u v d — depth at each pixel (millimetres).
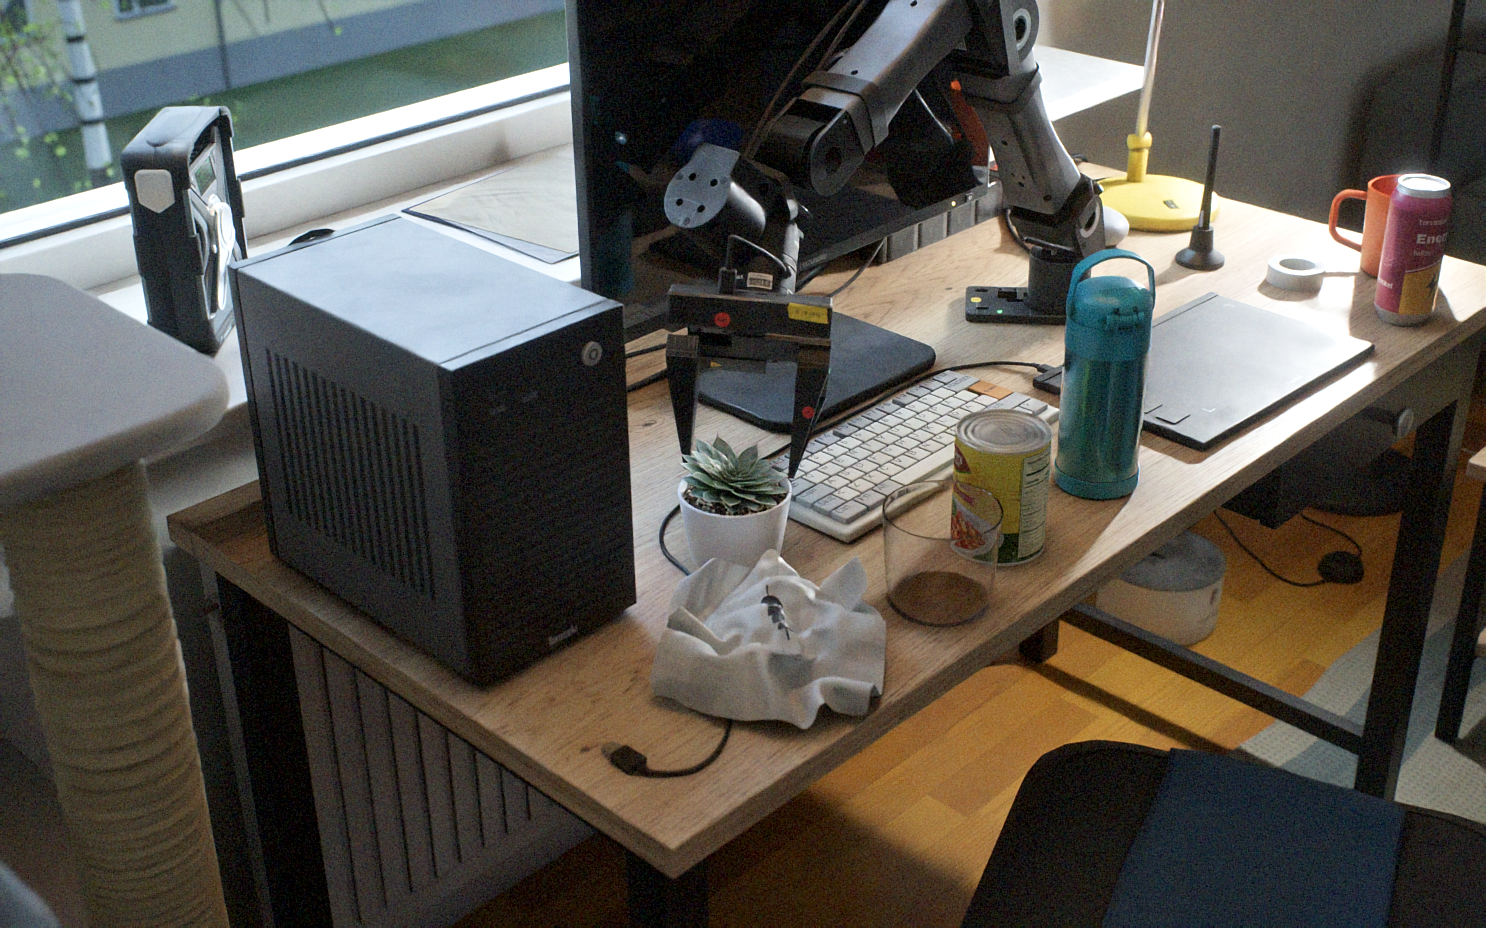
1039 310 1843
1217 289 1921
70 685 1098
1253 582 2765
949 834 2246
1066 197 1763
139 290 1631
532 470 1238
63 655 1092
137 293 1625
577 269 1666
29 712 1623
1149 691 2513
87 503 1050
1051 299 1836
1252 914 1426
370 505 1292
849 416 1656
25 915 540
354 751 1790
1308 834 1517
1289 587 2751
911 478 1511
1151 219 2066
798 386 1399
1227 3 2774
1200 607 2583
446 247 1352
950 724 2449
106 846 1157
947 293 1918
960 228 2078
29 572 1069
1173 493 1525
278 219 1759
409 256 1336
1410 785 2316
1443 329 1822
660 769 1197
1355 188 3318
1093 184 1789
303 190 1769
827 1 1586
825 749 1217
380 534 1296
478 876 2119
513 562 1252
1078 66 2255
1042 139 1698
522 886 2169
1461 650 2333
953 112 1770
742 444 1613
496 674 1275
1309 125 3104
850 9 1611
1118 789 1594
